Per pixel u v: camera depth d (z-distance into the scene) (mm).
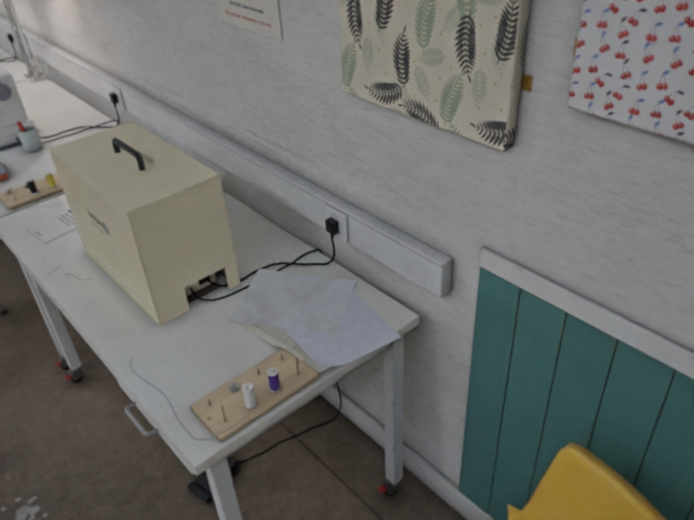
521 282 1314
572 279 1226
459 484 1870
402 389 1721
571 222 1171
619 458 1324
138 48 2300
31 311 2828
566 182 1141
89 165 1581
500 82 1116
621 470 1334
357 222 1633
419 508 1958
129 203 1417
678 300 1071
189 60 2040
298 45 1569
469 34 1122
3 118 2443
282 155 1853
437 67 1212
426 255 1480
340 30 1377
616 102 969
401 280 1665
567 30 1016
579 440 1393
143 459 2151
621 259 1123
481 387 1584
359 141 1548
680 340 1102
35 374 2505
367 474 2065
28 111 2794
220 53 1873
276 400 1349
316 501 1993
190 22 1930
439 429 1840
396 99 1335
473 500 1848
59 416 2323
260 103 1822
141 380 1433
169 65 2166
